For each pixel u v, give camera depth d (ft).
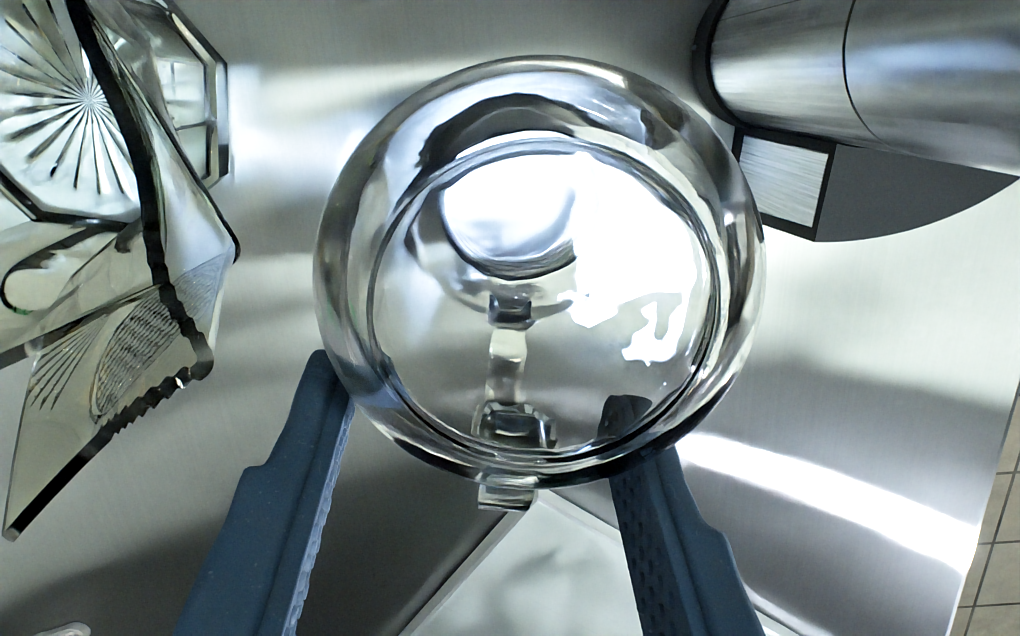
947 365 0.878
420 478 0.939
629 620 0.998
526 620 0.995
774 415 0.906
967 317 0.849
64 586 1.012
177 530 0.971
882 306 0.841
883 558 1.016
